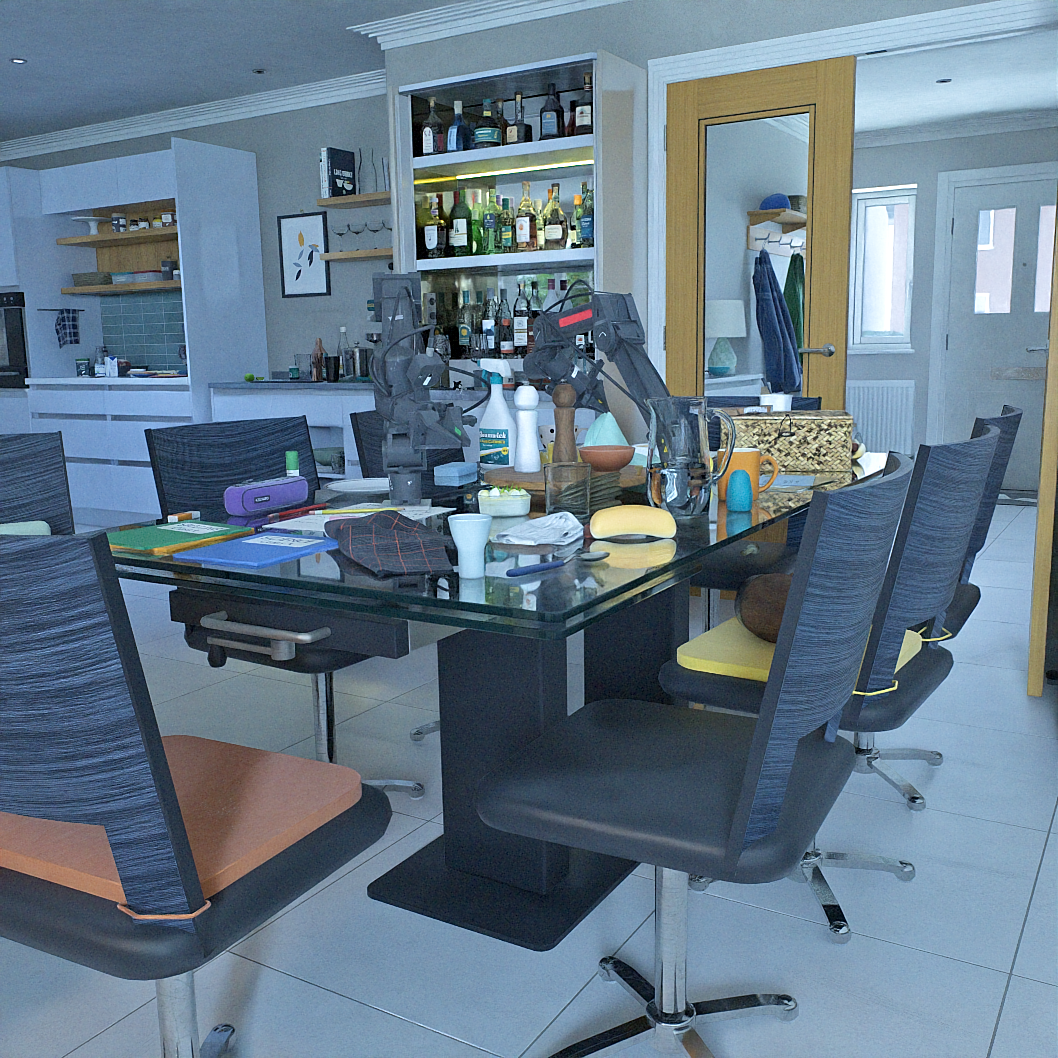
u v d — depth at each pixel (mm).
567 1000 1733
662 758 1523
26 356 6663
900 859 2181
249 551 1590
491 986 1775
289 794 1367
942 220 7295
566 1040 1633
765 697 1200
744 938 1903
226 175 6000
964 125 7102
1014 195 7060
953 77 5886
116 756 1031
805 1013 1688
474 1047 1623
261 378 6217
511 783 1446
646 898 2047
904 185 7420
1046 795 2471
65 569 962
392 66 4812
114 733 1021
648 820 1326
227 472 2477
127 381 6144
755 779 1222
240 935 1159
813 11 3842
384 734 2943
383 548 1537
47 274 6721
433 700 3219
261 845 1228
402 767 2709
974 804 2431
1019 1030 1636
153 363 6881
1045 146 6923
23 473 2228
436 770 2686
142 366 6803
